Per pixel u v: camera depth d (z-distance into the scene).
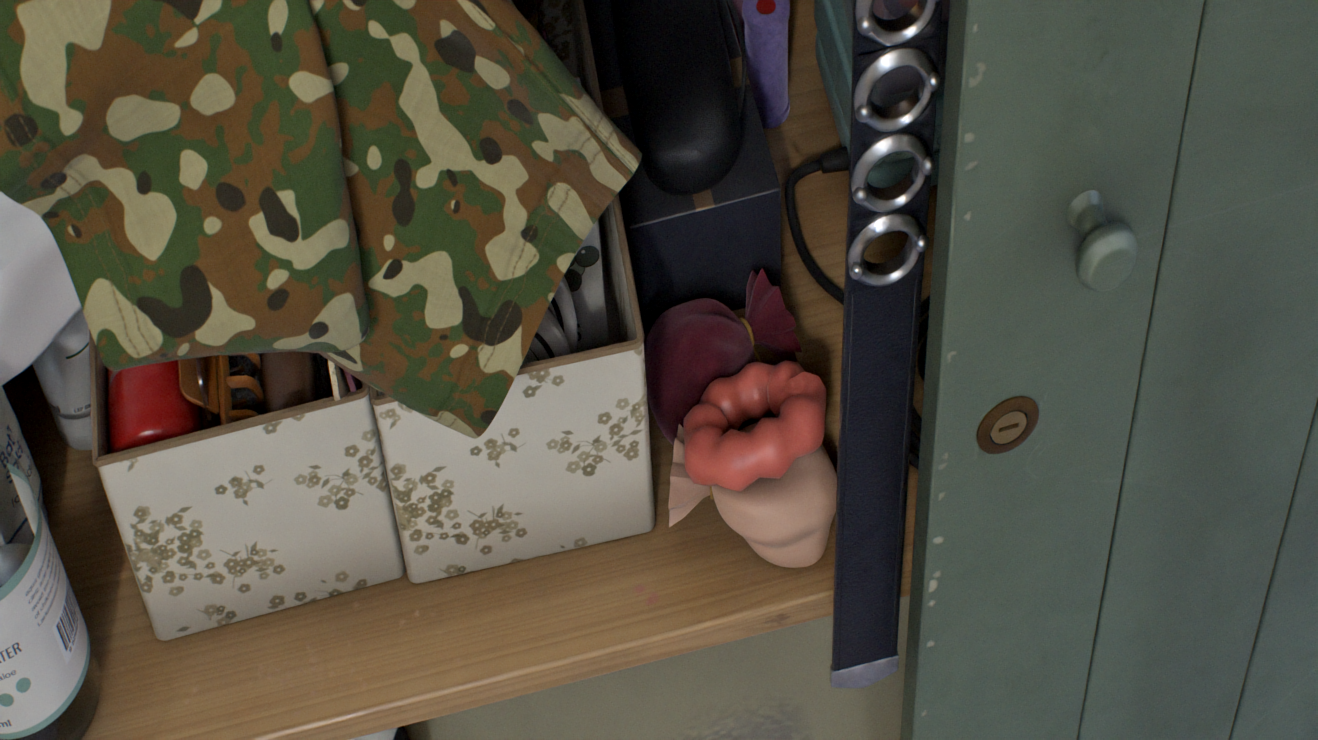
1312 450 0.940
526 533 1.039
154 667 1.033
